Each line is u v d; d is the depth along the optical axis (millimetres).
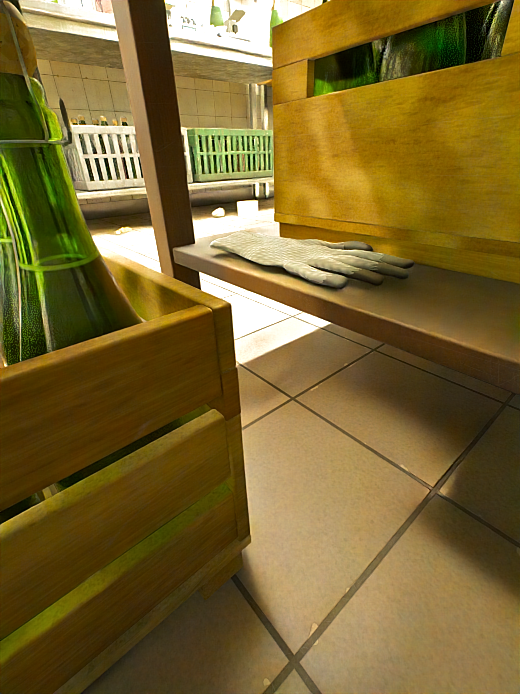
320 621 249
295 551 294
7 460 126
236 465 225
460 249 319
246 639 241
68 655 183
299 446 401
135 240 1550
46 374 124
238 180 2101
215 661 231
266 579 275
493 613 249
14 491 132
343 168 376
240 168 2148
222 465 215
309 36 355
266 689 218
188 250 454
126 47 375
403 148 320
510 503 326
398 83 304
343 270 302
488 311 245
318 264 322
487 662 226
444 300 266
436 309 252
